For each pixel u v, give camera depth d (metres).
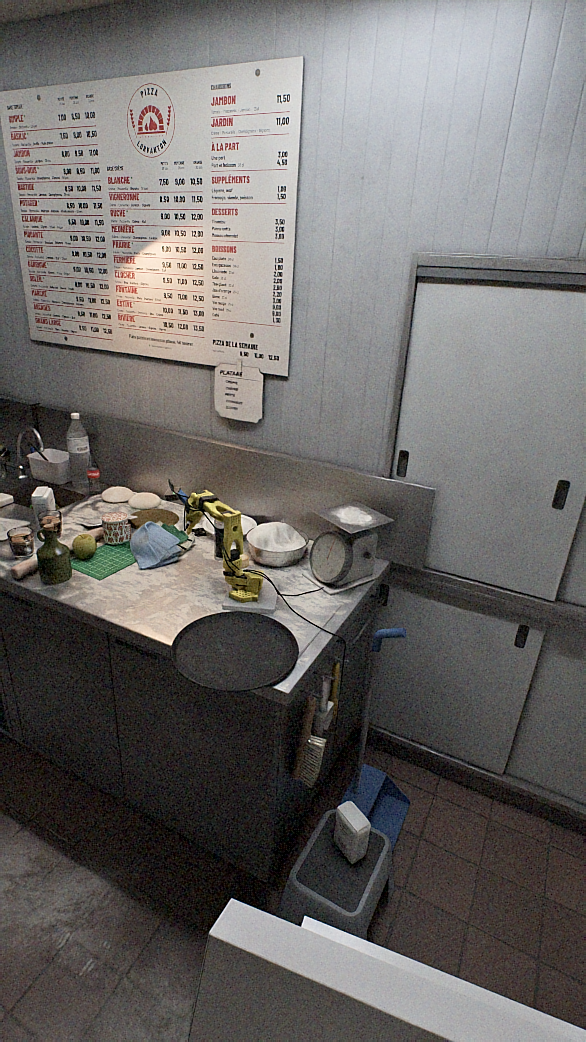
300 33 1.530
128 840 1.889
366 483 1.868
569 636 1.786
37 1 1.755
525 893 1.797
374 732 2.264
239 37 1.606
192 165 1.794
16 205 2.187
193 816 1.711
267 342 1.892
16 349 2.490
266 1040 0.403
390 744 2.268
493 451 1.670
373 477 1.849
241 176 1.733
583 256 1.412
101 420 2.337
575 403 1.524
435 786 2.159
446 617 1.943
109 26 1.772
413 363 1.689
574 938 1.681
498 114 1.390
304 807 1.835
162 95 1.759
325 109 1.568
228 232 1.818
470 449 1.700
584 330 1.455
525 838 1.977
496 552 1.776
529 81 1.340
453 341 1.614
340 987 0.395
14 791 2.039
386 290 1.664
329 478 1.928
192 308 1.981
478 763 2.098
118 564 1.804
